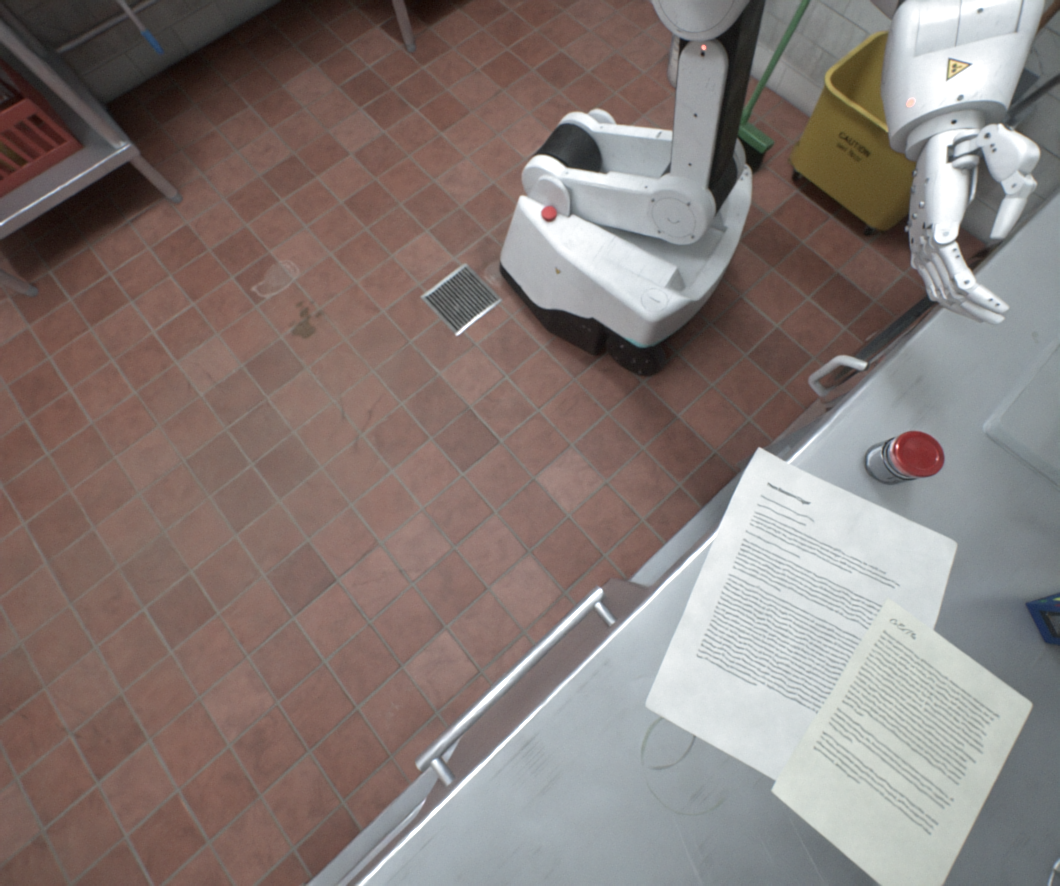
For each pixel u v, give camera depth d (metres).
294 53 1.864
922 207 0.408
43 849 1.170
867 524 0.460
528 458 1.409
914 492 0.468
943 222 0.390
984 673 0.423
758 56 1.721
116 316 1.566
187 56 1.871
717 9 0.656
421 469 1.408
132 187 1.705
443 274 1.583
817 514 0.463
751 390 1.453
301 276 1.592
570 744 0.416
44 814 1.190
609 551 1.335
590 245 1.157
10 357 1.533
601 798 0.404
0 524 1.388
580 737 0.417
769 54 1.687
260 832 1.171
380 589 1.318
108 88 1.786
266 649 1.283
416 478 1.401
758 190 1.648
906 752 0.408
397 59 1.845
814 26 1.525
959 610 0.438
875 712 0.415
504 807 0.404
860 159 1.381
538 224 1.182
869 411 0.491
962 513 0.462
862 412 0.491
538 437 1.426
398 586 1.320
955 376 0.499
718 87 0.776
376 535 1.360
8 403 1.490
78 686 1.267
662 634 0.438
